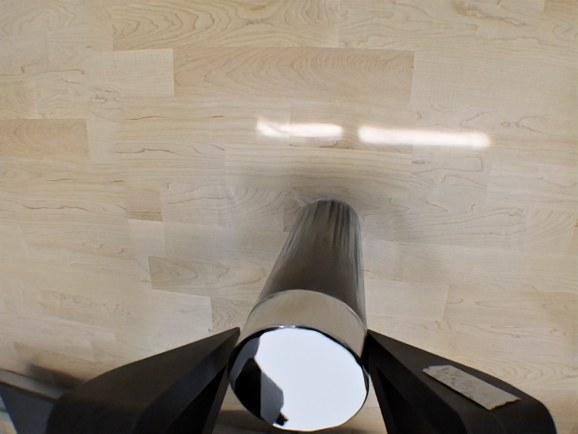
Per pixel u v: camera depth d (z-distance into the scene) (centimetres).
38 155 27.0
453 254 24.2
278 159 24.1
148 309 29.9
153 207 26.7
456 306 25.4
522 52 19.7
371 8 20.4
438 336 26.4
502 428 6.0
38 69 24.7
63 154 26.6
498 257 23.8
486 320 25.4
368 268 25.5
